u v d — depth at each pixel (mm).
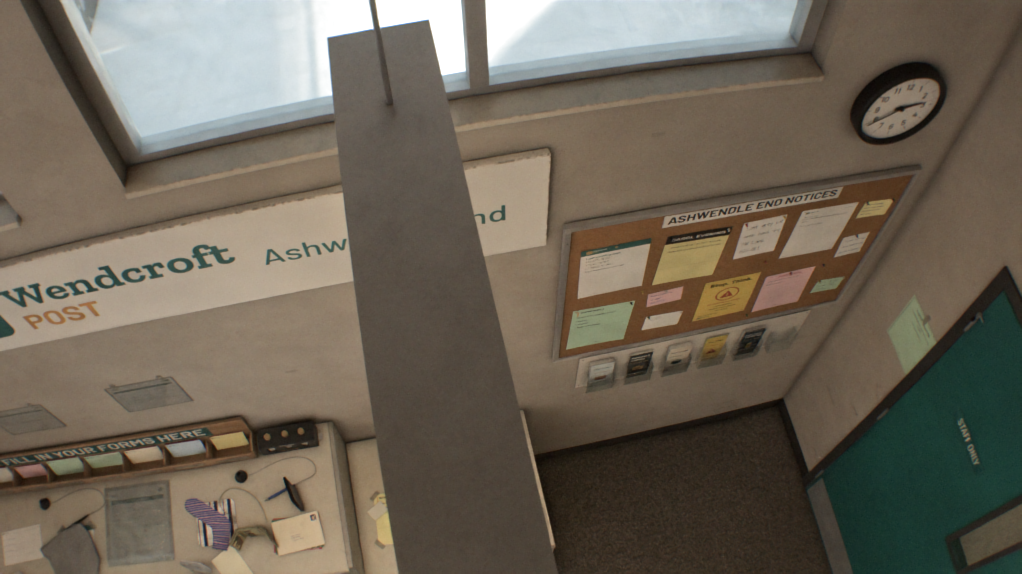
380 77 1022
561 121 1861
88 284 1951
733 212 2338
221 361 2506
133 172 1735
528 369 3038
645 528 3849
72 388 2456
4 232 1725
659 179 2144
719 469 3989
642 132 1955
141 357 2379
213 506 2899
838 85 1927
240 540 2803
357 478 3227
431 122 980
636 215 2245
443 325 842
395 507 746
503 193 2016
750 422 4110
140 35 7343
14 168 1559
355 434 3255
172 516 2879
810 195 2342
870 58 1851
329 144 1754
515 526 736
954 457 2514
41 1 1292
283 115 1772
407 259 882
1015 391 2125
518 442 777
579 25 7175
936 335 2567
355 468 3249
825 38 1802
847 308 3215
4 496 2893
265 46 7145
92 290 1978
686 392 3641
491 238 2179
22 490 2889
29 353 2213
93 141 1566
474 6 1590
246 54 7102
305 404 2910
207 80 6953
